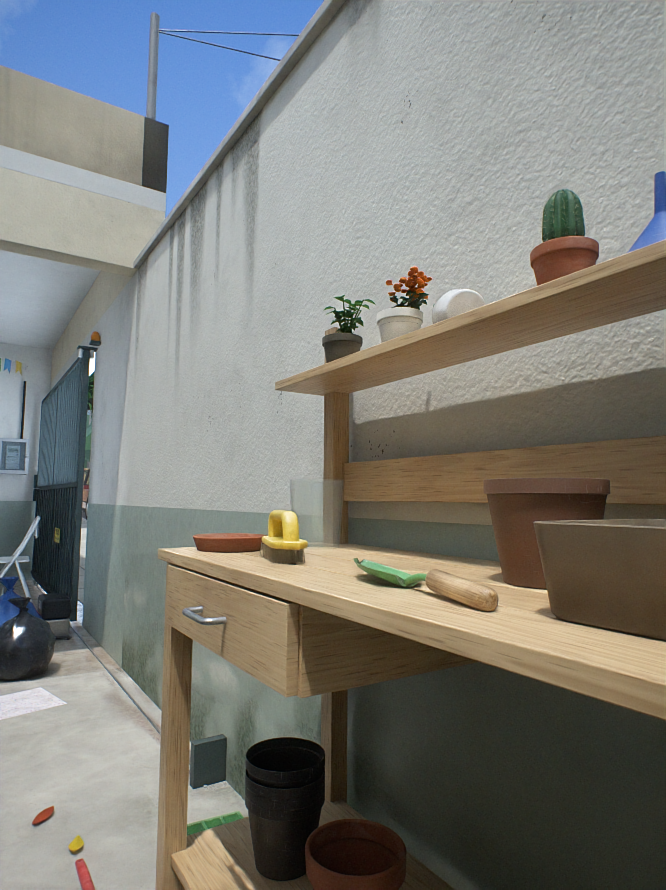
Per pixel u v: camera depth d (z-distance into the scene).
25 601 3.061
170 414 2.703
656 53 0.824
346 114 1.530
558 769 0.889
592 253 0.774
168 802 1.095
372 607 0.564
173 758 1.106
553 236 0.796
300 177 1.731
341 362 1.121
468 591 0.548
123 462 3.447
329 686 0.726
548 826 0.897
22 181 3.119
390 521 1.272
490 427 1.045
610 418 0.851
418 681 1.166
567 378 0.916
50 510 5.511
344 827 0.953
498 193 1.062
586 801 0.847
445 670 1.104
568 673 0.381
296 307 1.704
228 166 2.250
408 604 0.570
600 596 0.463
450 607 0.556
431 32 1.252
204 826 1.570
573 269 0.767
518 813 0.945
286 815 1.004
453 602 0.583
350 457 1.419
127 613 3.157
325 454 1.386
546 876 0.895
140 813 1.723
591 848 0.836
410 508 1.218
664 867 0.751
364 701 1.313
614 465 0.799
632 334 0.830
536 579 0.674
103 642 3.616
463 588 0.557
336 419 1.369
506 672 0.983
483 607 0.533
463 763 1.052
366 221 1.421
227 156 2.266
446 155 1.188
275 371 1.797
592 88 0.909
